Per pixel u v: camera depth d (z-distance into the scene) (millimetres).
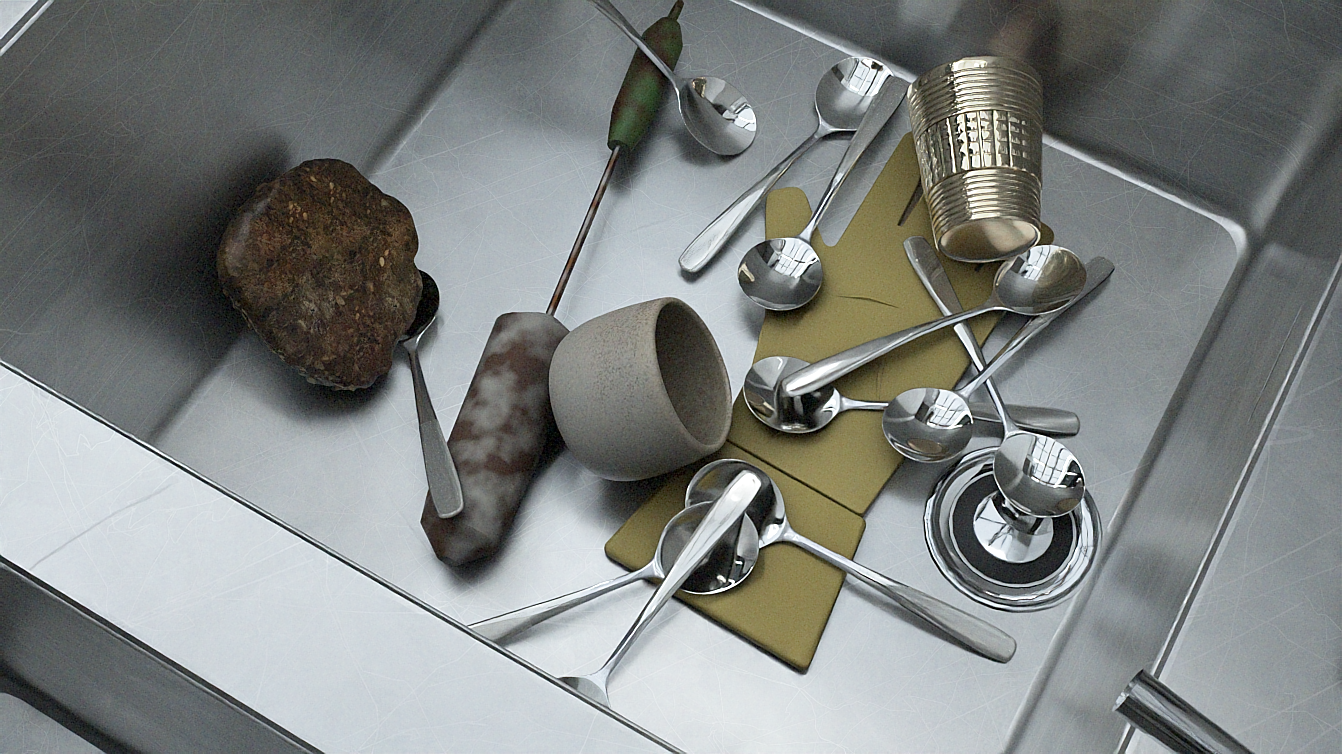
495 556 827
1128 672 565
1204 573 537
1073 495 829
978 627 803
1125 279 903
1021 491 835
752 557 807
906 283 891
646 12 988
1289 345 601
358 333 845
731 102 948
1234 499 550
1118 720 533
